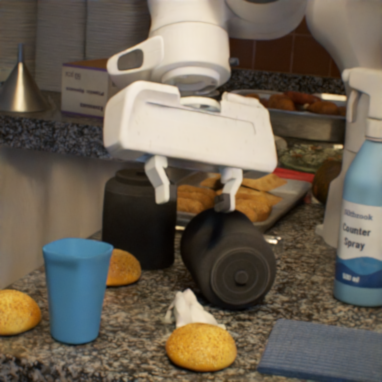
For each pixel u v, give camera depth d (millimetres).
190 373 1055
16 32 2876
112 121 1093
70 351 1092
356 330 1180
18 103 2535
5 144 2488
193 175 1843
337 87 2807
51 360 1066
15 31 2875
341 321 1230
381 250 1265
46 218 2546
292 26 1190
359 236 1264
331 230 1546
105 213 1383
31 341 1112
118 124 1080
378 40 1458
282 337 1140
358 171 1258
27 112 2530
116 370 1051
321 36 1495
